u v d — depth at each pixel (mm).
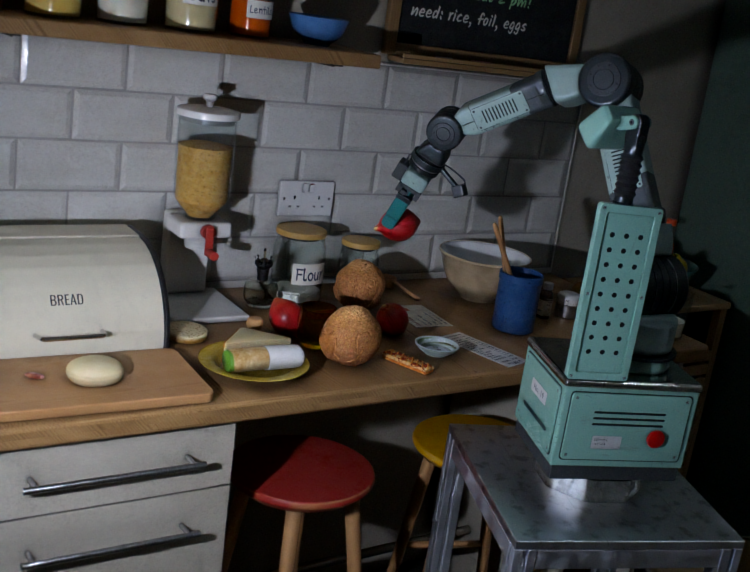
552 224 2910
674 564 1689
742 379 3024
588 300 1620
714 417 3115
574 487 1766
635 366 1723
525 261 2602
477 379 2068
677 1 2935
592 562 1646
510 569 1611
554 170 2849
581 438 1698
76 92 2026
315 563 2522
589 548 1634
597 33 2793
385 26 2388
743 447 3030
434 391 2009
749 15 2949
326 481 2075
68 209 2092
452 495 2018
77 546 1699
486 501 1755
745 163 2985
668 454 1751
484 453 1892
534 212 2855
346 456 2195
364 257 2567
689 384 1722
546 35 2674
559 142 2827
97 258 1888
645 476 1762
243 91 2232
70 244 1895
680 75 3039
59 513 1662
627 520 1719
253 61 2224
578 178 2924
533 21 2634
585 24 2757
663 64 2982
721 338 3082
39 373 1695
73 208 2094
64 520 1670
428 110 2539
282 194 2360
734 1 2990
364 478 2107
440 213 2661
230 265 2349
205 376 1839
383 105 2459
